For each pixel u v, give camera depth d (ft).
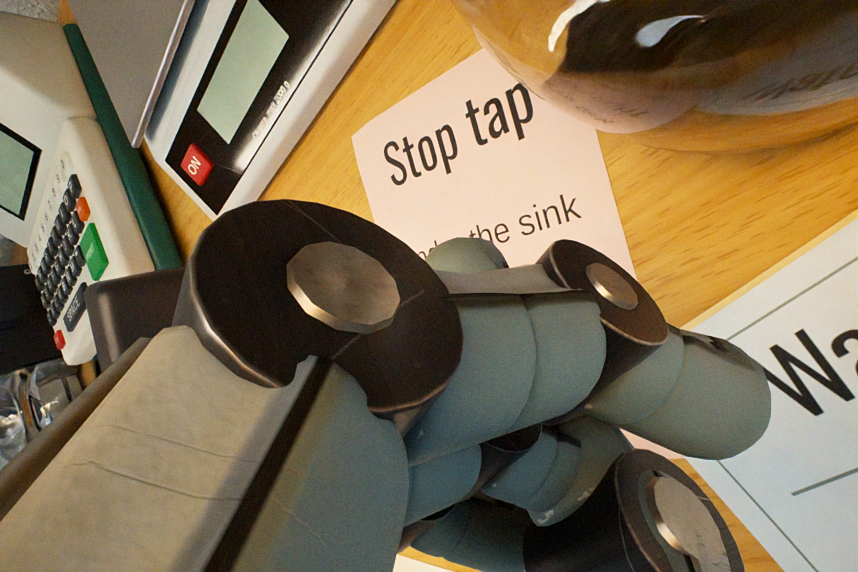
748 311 0.375
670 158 0.396
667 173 0.400
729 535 0.176
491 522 0.217
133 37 0.686
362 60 0.588
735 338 0.384
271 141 0.665
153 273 0.729
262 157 0.687
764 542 0.399
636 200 0.419
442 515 0.204
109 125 0.973
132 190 0.954
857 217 0.327
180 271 0.751
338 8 0.530
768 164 0.356
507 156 0.488
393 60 0.558
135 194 0.954
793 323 0.358
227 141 0.695
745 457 0.396
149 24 0.650
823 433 0.359
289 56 0.585
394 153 0.581
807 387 0.360
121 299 0.680
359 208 0.640
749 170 0.364
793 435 0.371
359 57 0.590
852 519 0.358
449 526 0.210
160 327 0.720
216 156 0.721
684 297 0.409
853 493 0.354
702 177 0.384
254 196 0.760
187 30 0.646
